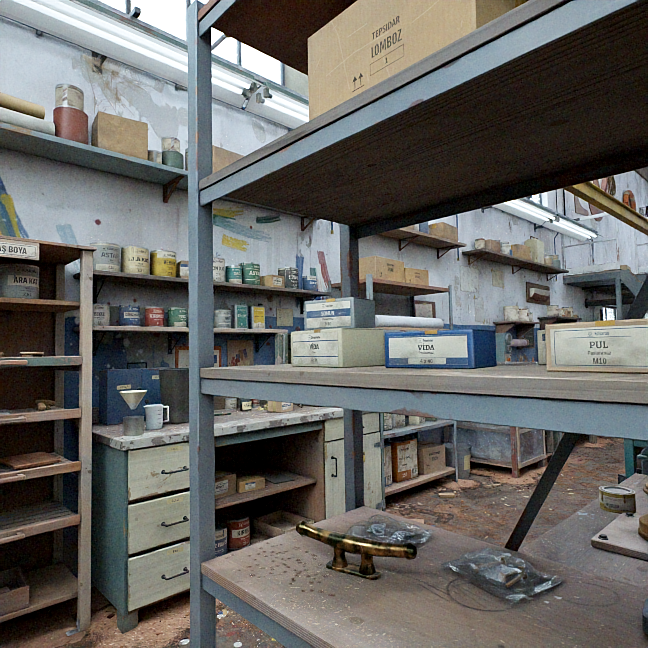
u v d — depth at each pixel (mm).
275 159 710
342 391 598
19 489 2434
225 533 2641
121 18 2363
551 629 621
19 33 2583
